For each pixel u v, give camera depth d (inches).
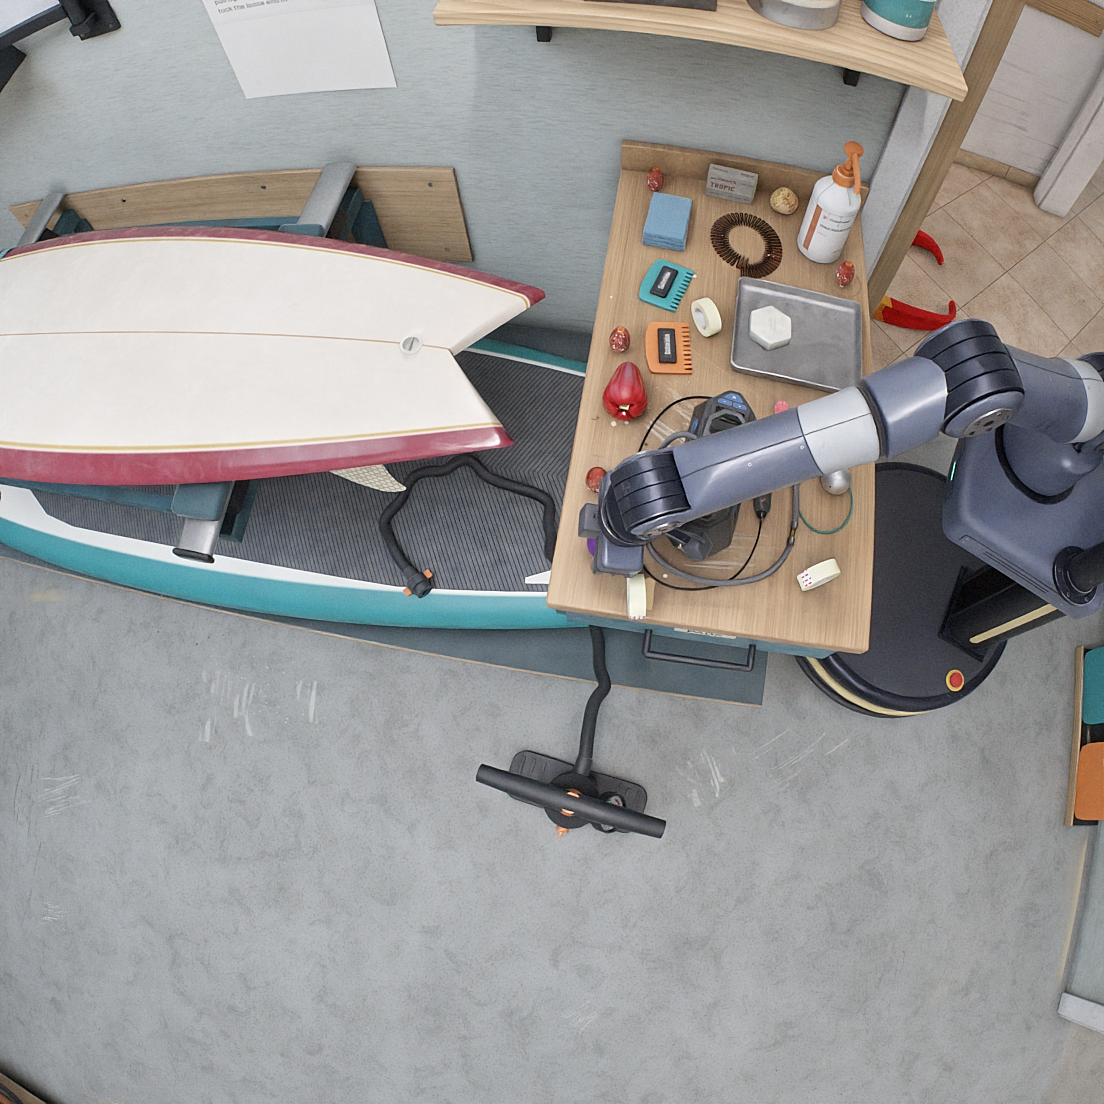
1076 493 35.15
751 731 65.65
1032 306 78.08
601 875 62.61
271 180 50.08
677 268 41.78
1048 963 55.18
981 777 62.31
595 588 36.57
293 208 53.40
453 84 40.06
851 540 36.50
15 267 43.97
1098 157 69.24
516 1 25.84
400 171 48.26
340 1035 58.65
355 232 55.60
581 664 57.51
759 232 42.72
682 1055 56.64
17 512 59.56
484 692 68.25
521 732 66.96
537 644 58.18
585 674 57.26
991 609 49.36
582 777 45.45
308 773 66.73
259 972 60.78
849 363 39.45
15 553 63.73
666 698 67.10
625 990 59.11
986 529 34.99
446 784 65.87
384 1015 59.26
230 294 40.05
